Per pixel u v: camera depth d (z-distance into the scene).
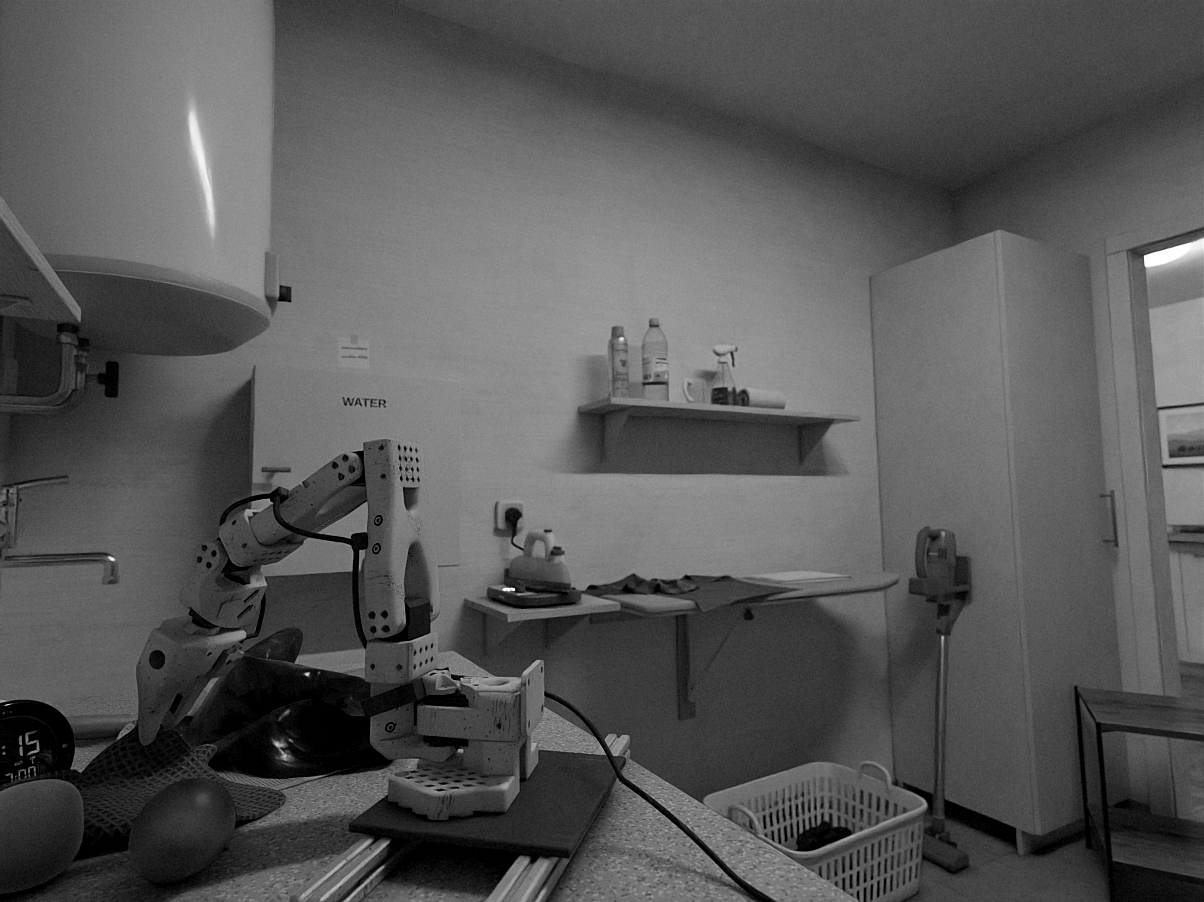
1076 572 2.328
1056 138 2.618
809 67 2.160
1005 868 2.085
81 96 1.057
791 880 0.405
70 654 1.411
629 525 2.088
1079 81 2.265
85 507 1.442
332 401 1.542
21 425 1.402
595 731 0.505
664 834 0.463
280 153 1.683
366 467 0.497
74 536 1.429
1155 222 2.377
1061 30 2.018
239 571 0.570
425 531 0.526
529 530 1.926
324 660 1.641
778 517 2.387
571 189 2.080
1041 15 1.954
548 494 1.963
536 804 0.452
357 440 1.561
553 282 2.025
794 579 2.038
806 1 1.877
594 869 0.420
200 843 0.406
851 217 2.697
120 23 1.083
